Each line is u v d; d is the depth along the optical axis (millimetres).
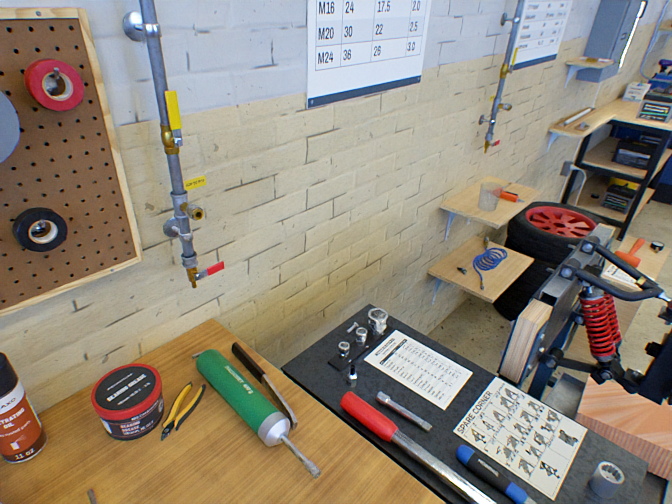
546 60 2130
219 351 1004
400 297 1935
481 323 2501
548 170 2952
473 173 2010
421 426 894
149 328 973
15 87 613
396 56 1249
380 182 1450
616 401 1416
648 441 1284
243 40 873
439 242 2025
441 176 1774
